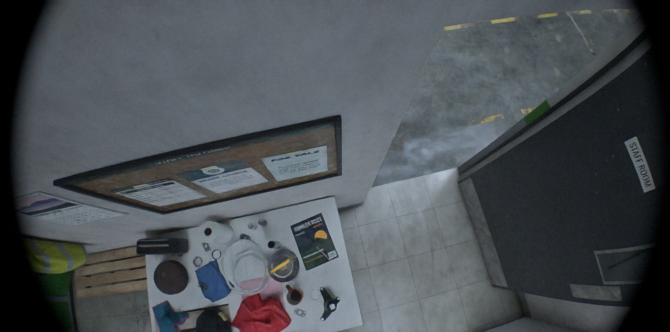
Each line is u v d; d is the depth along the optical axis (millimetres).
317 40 464
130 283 1814
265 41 439
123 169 699
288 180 1191
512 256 1846
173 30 373
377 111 770
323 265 1599
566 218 1310
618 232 1010
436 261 2277
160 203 1084
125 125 551
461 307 2157
